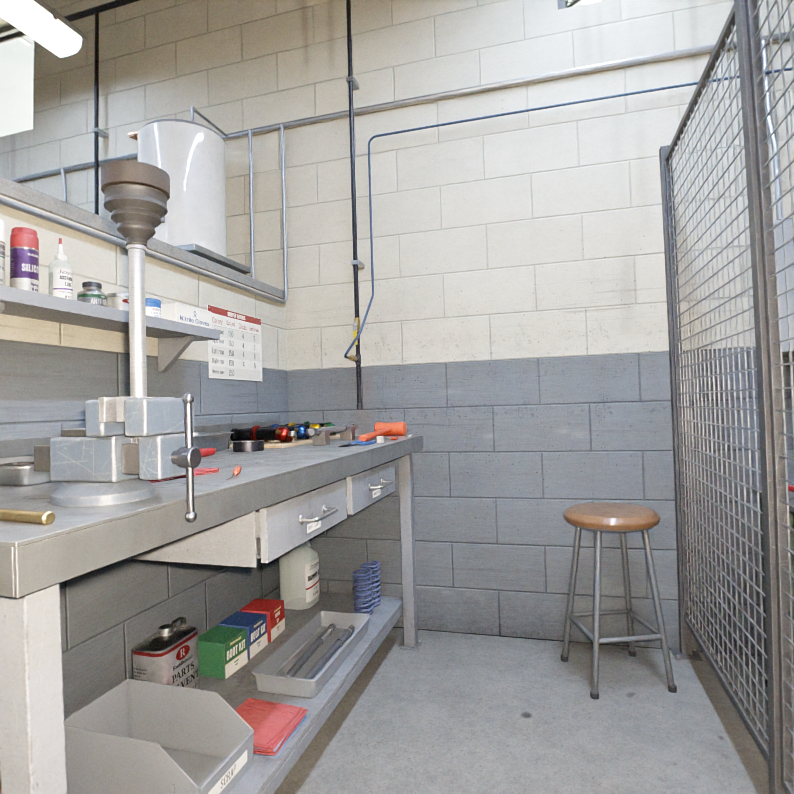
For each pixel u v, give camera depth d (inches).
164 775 42.80
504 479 94.66
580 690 75.67
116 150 119.11
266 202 108.43
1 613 24.84
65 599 56.41
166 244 73.84
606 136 90.75
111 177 31.68
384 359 101.06
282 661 69.36
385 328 101.10
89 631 59.15
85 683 58.27
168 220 94.59
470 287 96.80
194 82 113.70
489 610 95.02
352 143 100.14
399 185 100.75
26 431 52.95
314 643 73.07
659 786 55.87
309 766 61.22
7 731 24.67
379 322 101.44
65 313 51.69
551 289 92.92
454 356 97.42
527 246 94.14
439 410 98.04
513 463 94.27
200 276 80.94
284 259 105.86
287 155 107.30
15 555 22.63
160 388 71.77
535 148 93.99
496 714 70.56
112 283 64.34
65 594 56.44
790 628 45.73
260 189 108.86
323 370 104.44
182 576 74.51
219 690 63.46
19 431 52.24
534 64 94.21
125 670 63.85
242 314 91.44
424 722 69.30
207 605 79.56
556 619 91.86
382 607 88.73
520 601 93.57
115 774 44.15
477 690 76.74
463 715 70.60
